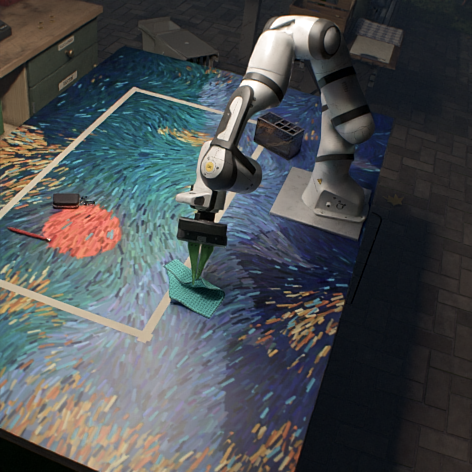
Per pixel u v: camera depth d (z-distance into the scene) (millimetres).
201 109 2385
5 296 1536
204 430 1322
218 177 1423
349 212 1938
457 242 3190
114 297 1584
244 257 1765
